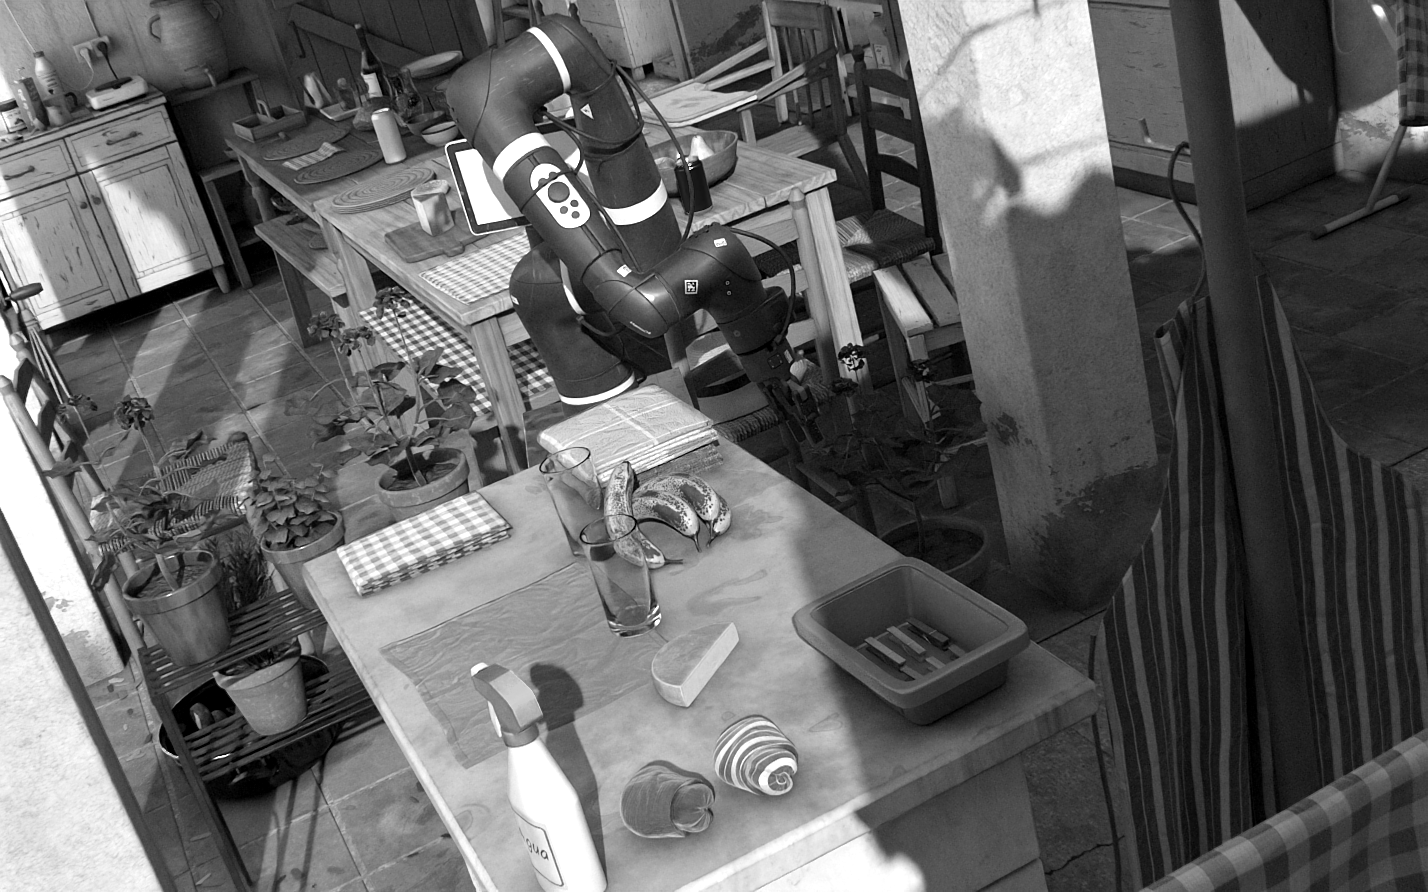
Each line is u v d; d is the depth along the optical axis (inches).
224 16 288.47
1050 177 120.70
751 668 77.73
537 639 85.24
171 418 232.96
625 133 101.31
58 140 266.41
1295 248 185.91
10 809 103.25
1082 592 132.46
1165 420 157.79
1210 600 78.83
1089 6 206.36
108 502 102.97
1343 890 32.57
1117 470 130.54
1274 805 84.76
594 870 65.27
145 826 114.23
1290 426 77.93
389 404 109.45
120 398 247.09
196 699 147.65
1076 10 117.74
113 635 168.91
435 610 91.00
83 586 163.15
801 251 134.61
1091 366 126.73
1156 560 76.77
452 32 302.25
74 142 267.33
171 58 278.71
